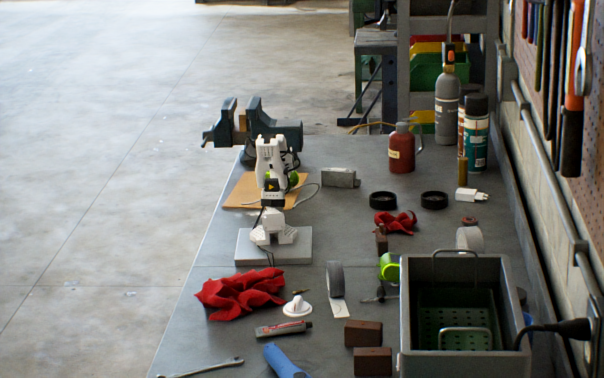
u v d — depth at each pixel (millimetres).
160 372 1924
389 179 2800
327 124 6069
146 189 5202
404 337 1481
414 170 2857
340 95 6614
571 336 1441
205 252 2409
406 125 2811
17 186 5311
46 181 5363
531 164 2431
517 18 2495
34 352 3735
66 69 7490
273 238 2425
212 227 2543
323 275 2274
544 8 1801
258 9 9204
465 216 2517
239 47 7913
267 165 2377
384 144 3068
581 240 1711
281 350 1982
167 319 3928
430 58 3299
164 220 4823
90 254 4502
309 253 2341
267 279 2204
